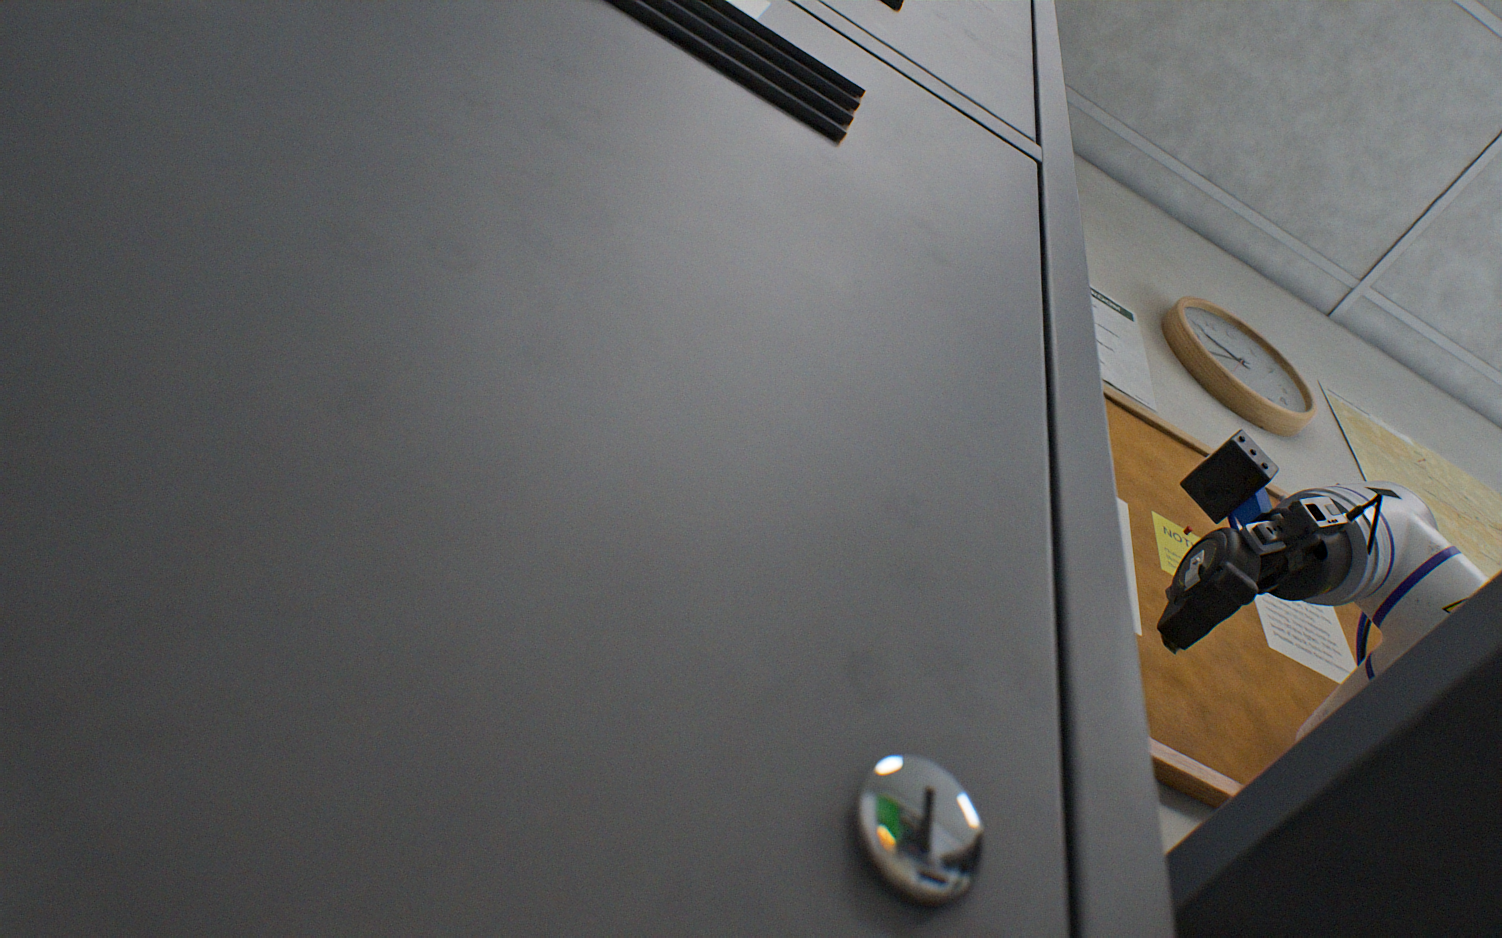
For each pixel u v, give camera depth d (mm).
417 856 123
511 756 136
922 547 215
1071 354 329
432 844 124
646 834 139
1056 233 407
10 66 180
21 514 129
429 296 189
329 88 218
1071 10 2199
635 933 129
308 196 191
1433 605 907
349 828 121
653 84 304
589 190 244
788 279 265
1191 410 1612
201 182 180
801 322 253
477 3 281
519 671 146
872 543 207
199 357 155
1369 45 2225
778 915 141
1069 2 2191
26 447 135
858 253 298
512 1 293
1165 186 2380
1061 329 340
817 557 195
